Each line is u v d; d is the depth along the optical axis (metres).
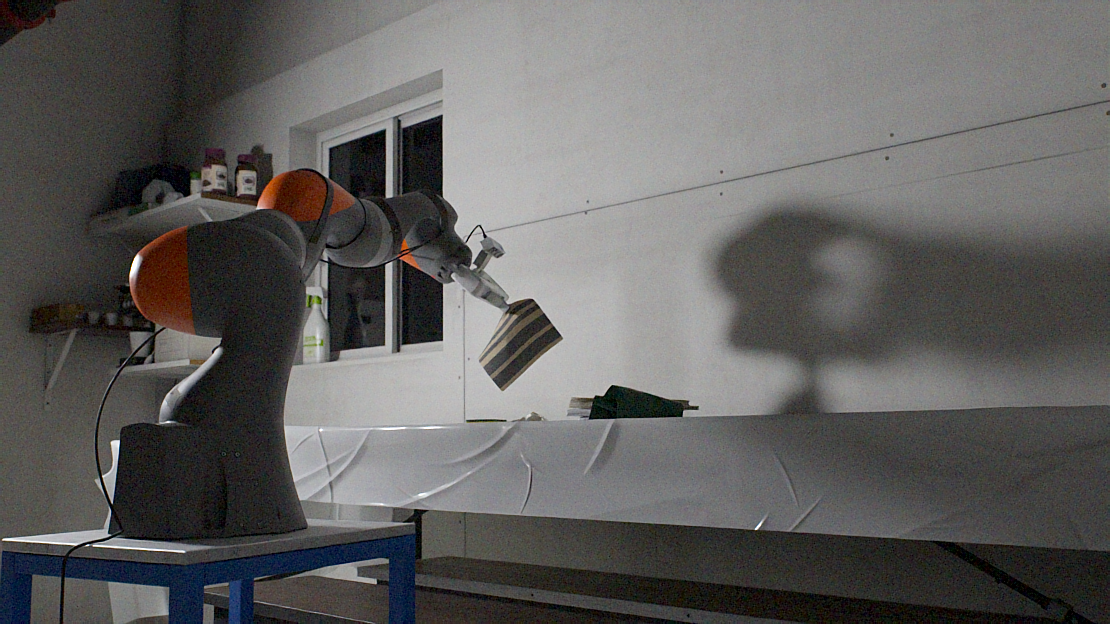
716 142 2.430
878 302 2.122
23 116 4.003
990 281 1.970
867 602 1.835
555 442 1.590
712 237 2.418
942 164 2.051
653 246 2.536
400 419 3.162
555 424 1.588
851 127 2.193
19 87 4.002
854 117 2.190
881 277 2.122
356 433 1.942
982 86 2.008
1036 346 1.904
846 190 2.190
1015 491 1.121
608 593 1.981
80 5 4.199
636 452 1.482
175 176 4.061
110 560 1.306
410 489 1.827
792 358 2.250
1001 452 1.130
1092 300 1.844
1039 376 1.896
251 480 1.439
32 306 3.963
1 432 3.846
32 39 4.053
